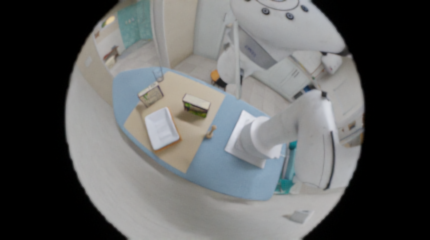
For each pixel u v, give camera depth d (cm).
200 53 179.7
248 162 29.2
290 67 116.2
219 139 30.9
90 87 21.8
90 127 9.3
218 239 5.6
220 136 31.4
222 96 38.2
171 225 6.5
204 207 18.9
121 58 154.3
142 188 12.8
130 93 30.9
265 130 21.2
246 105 38.7
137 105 29.6
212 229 8.9
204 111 28.1
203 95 36.7
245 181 26.2
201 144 29.2
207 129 31.5
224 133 32.1
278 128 16.9
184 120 31.3
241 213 19.4
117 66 139.9
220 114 34.7
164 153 25.6
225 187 24.5
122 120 25.7
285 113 15.5
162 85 35.4
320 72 94.2
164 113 27.3
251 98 158.4
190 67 164.3
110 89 54.1
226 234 7.5
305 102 10.4
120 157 16.6
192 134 29.9
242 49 7.9
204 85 38.9
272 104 164.8
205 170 26.0
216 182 24.9
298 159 7.8
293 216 9.0
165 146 23.4
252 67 9.4
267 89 180.5
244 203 30.4
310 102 9.2
